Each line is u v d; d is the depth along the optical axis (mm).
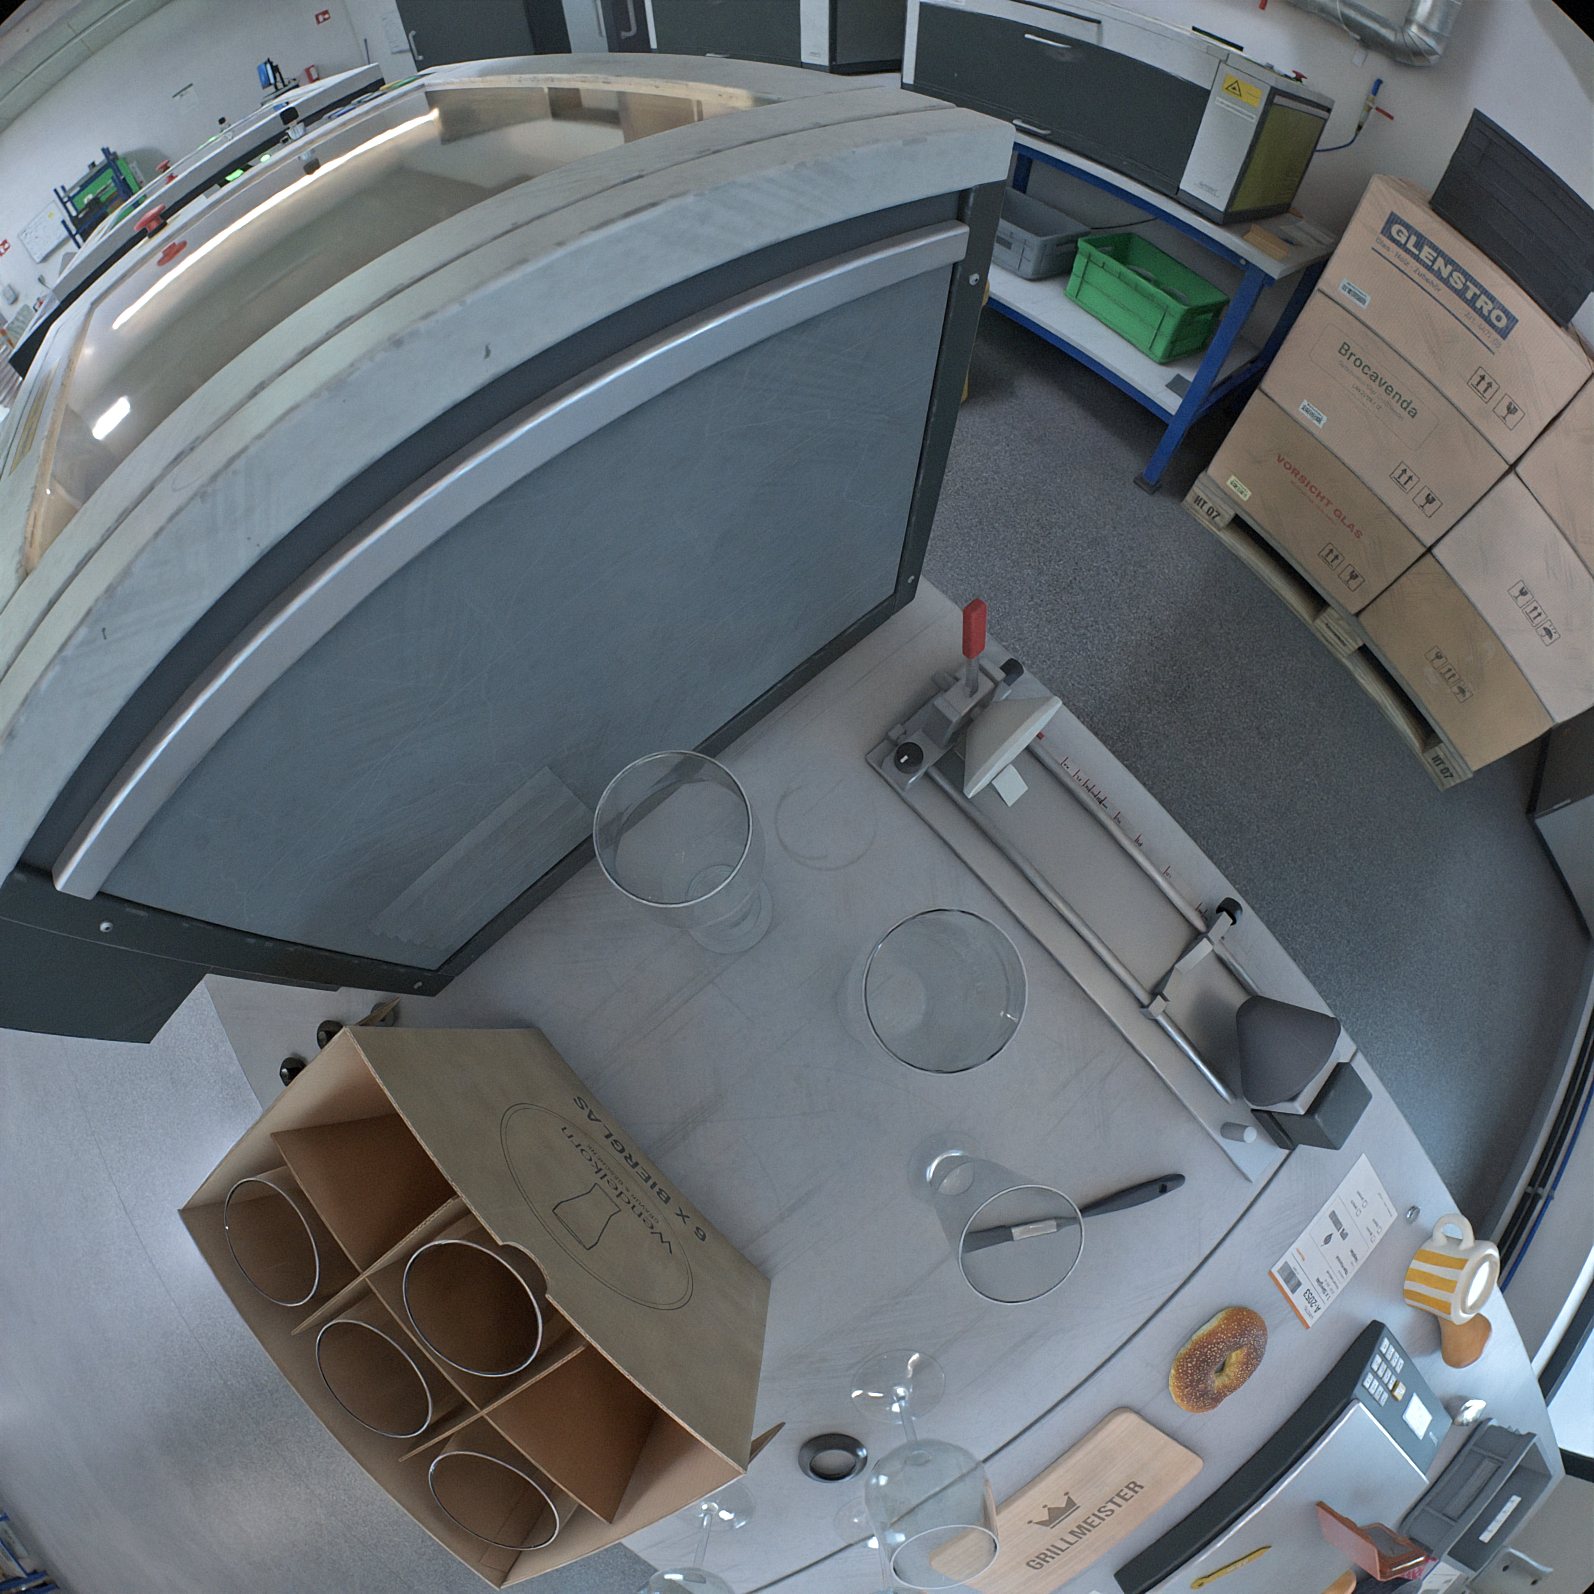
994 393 1807
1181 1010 472
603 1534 187
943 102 191
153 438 134
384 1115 355
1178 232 1517
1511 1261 791
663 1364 234
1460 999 1218
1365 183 835
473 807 342
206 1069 1245
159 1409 868
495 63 301
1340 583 1367
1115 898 501
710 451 265
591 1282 253
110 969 224
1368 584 1286
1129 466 1717
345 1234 241
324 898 293
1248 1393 363
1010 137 188
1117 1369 389
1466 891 1306
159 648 140
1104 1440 357
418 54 2182
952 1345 407
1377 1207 406
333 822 263
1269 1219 418
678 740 466
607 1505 203
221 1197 248
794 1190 450
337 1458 924
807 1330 415
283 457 134
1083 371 1858
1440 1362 326
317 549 171
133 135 1972
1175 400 1426
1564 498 636
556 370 185
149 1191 1125
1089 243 1388
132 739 153
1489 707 1116
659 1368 228
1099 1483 341
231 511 132
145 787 160
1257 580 1597
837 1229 441
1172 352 1435
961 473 1696
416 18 1847
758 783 543
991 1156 453
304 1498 850
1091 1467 348
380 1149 323
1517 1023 1172
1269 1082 385
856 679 569
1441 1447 271
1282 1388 359
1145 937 490
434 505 184
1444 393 775
